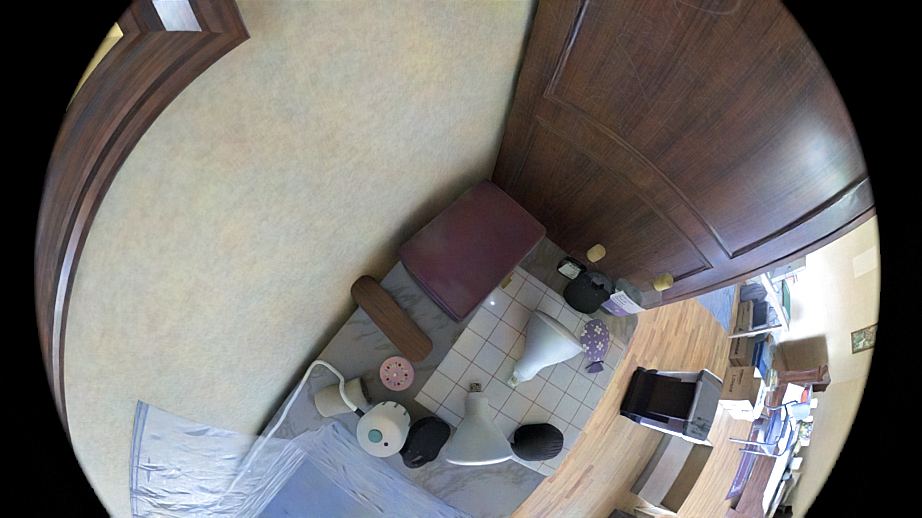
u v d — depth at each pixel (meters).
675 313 1.351
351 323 0.393
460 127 0.330
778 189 0.115
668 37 0.118
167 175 0.066
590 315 0.420
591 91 0.254
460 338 0.397
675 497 0.749
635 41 0.152
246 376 0.238
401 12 0.118
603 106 0.260
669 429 0.797
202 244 0.115
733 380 1.073
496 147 0.515
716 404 0.679
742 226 0.200
